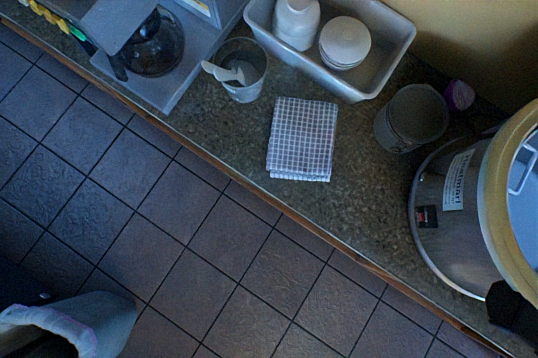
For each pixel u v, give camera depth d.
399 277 0.827
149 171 1.844
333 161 0.878
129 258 1.749
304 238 1.806
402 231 0.850
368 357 1.701
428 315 1.753
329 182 0.867
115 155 1.853
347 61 0.831
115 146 1.863
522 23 0.679
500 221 0.513
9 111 1.878
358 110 0.909
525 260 0.500
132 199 1.810
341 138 0.891
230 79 0.767
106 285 1.718
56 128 1.869
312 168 0.807
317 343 1.705
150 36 0.738
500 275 0.540
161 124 1.735
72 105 1.899
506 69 0.802
